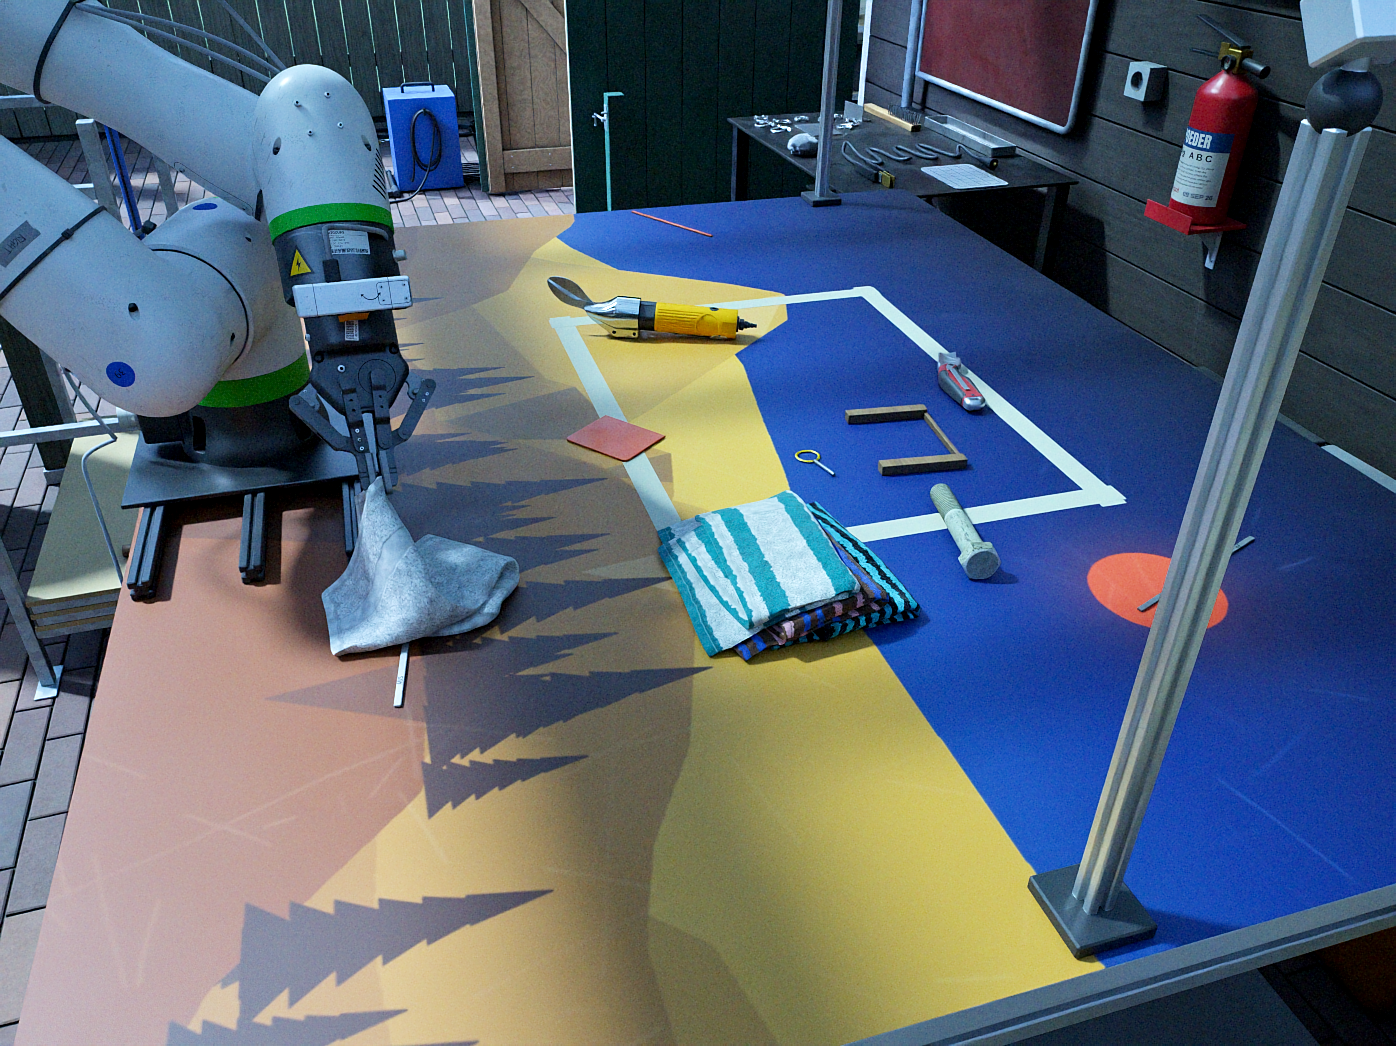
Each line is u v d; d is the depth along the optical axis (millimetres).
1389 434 1896
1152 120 2310
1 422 3167
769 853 765
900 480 1203
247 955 691
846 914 723
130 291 903
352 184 919
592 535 1102
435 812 792
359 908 722
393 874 745
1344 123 443
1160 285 2368
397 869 749
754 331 1550
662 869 752
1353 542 1110
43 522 2725
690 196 3499
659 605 1005
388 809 794
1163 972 718
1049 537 1110
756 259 1805
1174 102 2243
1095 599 1022
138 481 1128
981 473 1218
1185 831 787
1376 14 417
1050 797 813
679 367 1444
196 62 5895
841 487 1188
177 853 758
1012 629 982
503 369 1431
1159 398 1385
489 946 699
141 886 734
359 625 954
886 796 811
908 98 3132
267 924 710
